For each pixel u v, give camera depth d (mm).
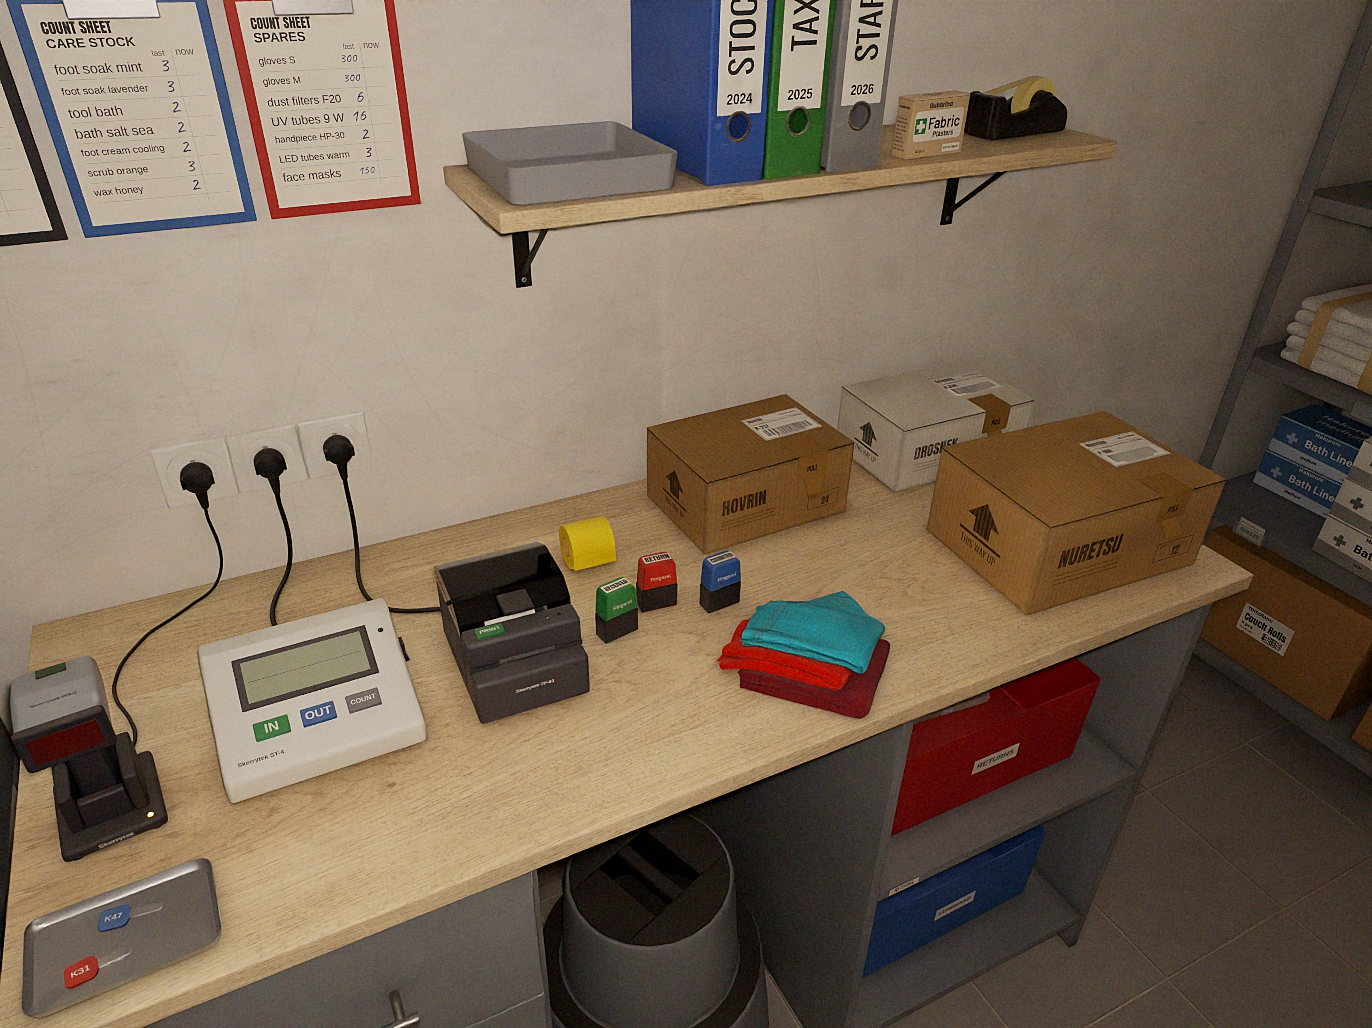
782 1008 1738
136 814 946
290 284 1155
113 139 991
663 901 1681
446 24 1093
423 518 1399
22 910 876
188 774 1010
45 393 1095
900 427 1459
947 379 1604
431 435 1339
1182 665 1460
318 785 1000
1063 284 1772
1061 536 1199
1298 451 2238
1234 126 1769
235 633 1199
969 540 1334
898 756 1216
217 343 1151
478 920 965
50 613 1221
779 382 1578
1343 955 1852
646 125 1207
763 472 1336
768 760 1040
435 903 904
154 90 986
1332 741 2141
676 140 1149
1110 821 1669
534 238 1265
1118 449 1348
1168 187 1770
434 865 921
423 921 928
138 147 1003
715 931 1444
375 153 1109
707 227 1374
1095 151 1345
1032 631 1232
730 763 1035
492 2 1104
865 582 1312
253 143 1065
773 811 1602
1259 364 2084
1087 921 1898
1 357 1058
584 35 1167
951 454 1332
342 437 1263
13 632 1212
